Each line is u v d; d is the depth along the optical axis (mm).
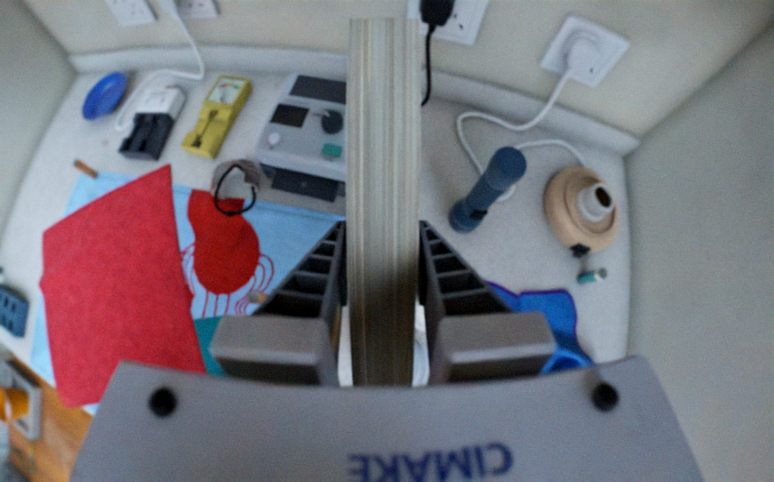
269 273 351
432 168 401
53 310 307
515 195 398
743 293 187
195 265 347
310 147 322
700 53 219
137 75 431
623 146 408
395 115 91
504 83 385
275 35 372
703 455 170
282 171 358
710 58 216
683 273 279
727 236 219
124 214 356
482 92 398
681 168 300
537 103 388
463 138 410
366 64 87
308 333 64
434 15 278
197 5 311
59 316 306
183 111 410
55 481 777
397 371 107
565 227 360
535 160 416
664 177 333
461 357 61
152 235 351
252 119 409
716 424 171
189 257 349
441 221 382
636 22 229
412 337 105
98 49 387
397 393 53
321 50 389
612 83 321
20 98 309
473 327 66
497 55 343
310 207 377
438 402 51
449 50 355
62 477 798
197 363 313
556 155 421
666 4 192
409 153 93
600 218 358
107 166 379
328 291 82
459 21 302
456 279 90
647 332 318
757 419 128
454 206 357
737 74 195
